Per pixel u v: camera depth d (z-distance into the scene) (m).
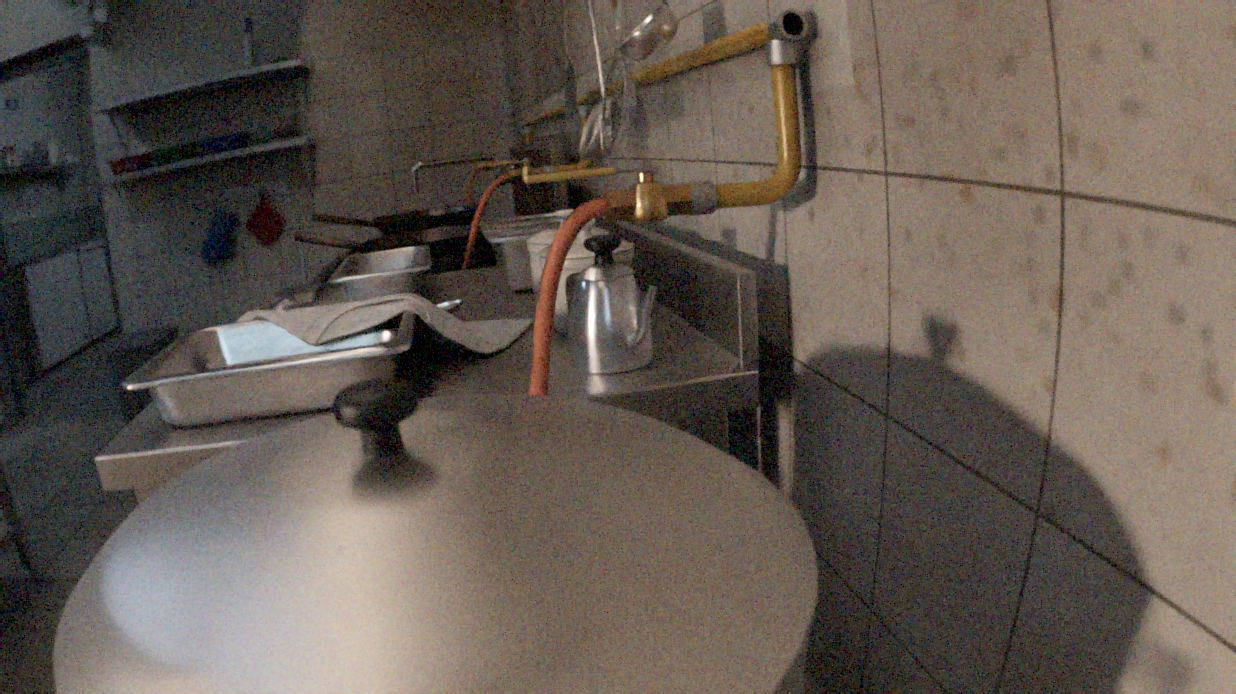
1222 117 0.235
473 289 1.334
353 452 0.337
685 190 0.639
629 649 0.231
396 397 0.320
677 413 0.751
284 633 0.225
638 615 0.243
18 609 1.589
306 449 0.347
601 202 0.630
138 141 3.126
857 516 0.674
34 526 2.123
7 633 1.462
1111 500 0.345
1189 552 0.280
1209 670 0.253
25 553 1.729
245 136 3.127
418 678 0.211
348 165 3.397
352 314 0.916
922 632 0.562
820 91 0.634
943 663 0.528
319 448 0.347
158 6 2.980
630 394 0.736
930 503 0.546
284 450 0.349
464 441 0.345
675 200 0.635
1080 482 0.372
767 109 0.754
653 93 1.160
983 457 0.472
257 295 3.443
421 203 3.512
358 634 0.226
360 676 0.210
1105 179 0.326
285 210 3.380
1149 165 0.291
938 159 0.482
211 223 3.312
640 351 0.794
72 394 3.867
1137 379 0.321
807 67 0.649
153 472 0.656
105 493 2.430
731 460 0.392
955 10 0.422
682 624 0.245
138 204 3.199
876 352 0.611
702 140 0.970
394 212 3.495
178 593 0.245
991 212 0.434
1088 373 0.361
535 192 2.100
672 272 0.956
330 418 0.429
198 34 3.071
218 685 0.204
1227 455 0.256
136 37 2.991
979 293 0.460
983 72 0.411
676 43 1.007
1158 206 0.291
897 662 0.605
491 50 3.404
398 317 0.930
